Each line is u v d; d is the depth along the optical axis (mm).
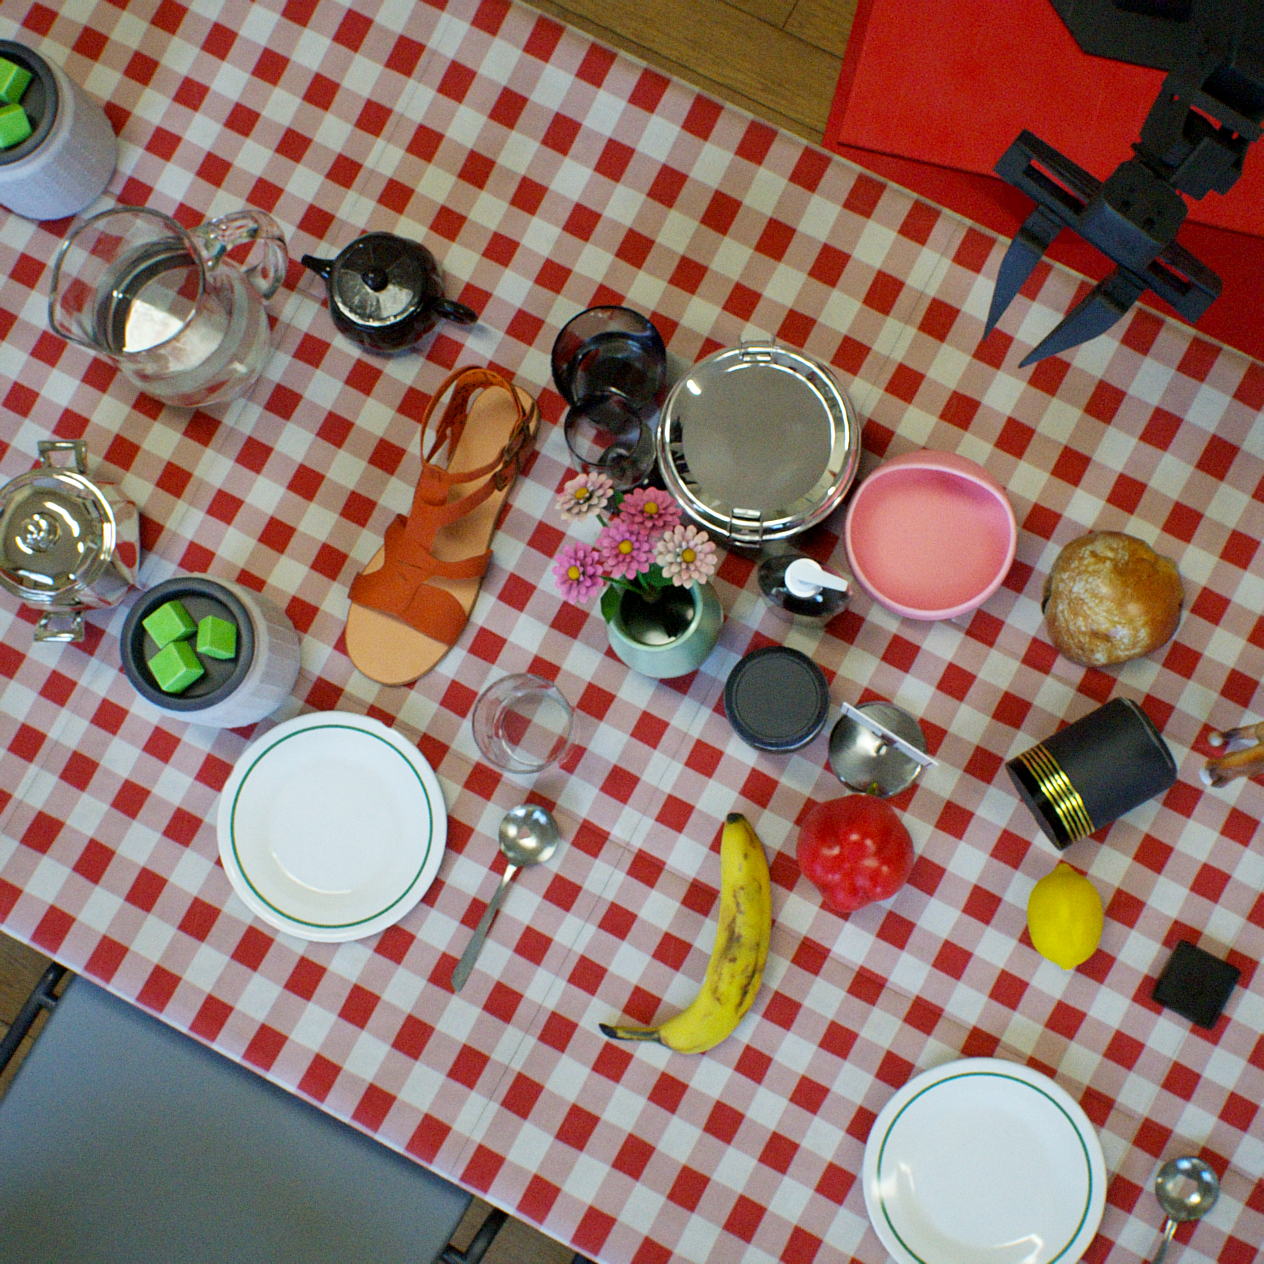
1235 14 1260
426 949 1666
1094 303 1321
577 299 1709
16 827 1692
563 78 1715
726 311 1699
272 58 1744
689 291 1702
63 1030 1966
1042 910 1592
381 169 1731
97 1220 1952
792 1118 1635
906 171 2426
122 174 1746
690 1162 1632
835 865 1577
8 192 1660
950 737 1655
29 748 1703
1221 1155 1610
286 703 1694
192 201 1740
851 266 1688
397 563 1653
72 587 1611
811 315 1692
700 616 1509
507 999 1658
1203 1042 1619
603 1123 1639
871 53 1792
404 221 1726
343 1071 1650
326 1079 1649
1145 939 1630
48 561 1599
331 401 1716
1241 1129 1611
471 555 1688
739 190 1699
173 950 1671
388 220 1727
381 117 1733
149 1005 1662
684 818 1663
